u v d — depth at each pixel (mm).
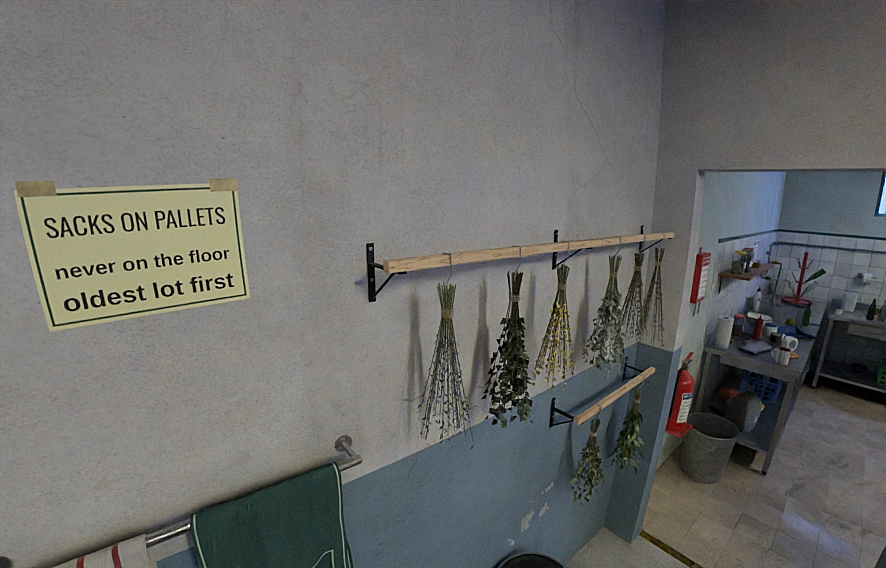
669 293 1616
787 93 1152
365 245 784
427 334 934
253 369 682
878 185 3252
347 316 789
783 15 1112
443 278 933
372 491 917
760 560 1741
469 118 888
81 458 524
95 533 548
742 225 2797
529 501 1425
